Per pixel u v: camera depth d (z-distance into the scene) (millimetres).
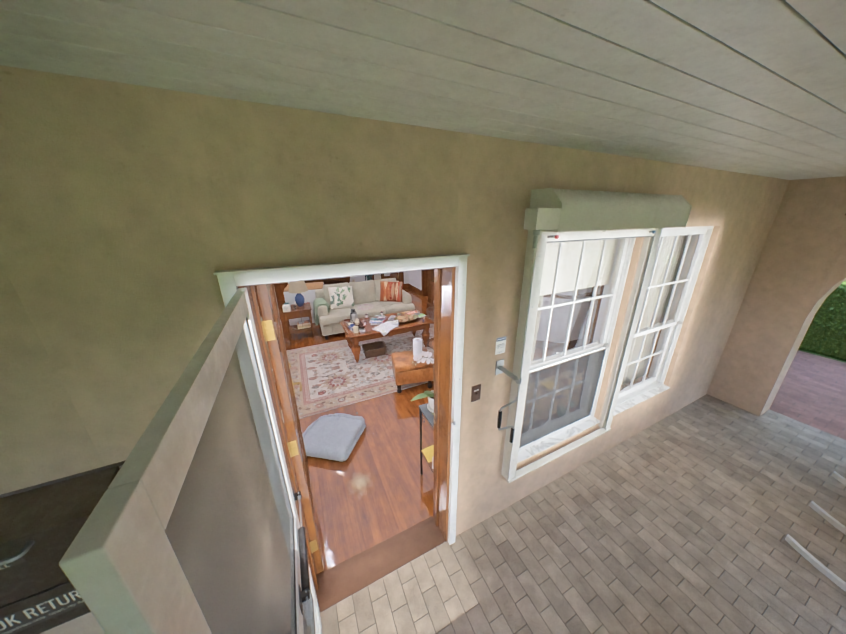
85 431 928
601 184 1666
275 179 955
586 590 1780
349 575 1851
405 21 508
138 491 262
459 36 551
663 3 465
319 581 1821
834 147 1469
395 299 6010
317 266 1055
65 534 873
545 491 2416
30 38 555
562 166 1494
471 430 1802
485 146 1263
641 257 2057
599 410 2524
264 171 935
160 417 350
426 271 7980
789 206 2886
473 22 511
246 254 982
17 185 719
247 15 492
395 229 1192
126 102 758
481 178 1301
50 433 890
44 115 705
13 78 670
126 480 267
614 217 1502
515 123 1079
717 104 893
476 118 1020
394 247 1213
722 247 2636
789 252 2929
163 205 851
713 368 3540
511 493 2253
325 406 3482
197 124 832
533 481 2354
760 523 2164
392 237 1196
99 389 912
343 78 720
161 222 860
